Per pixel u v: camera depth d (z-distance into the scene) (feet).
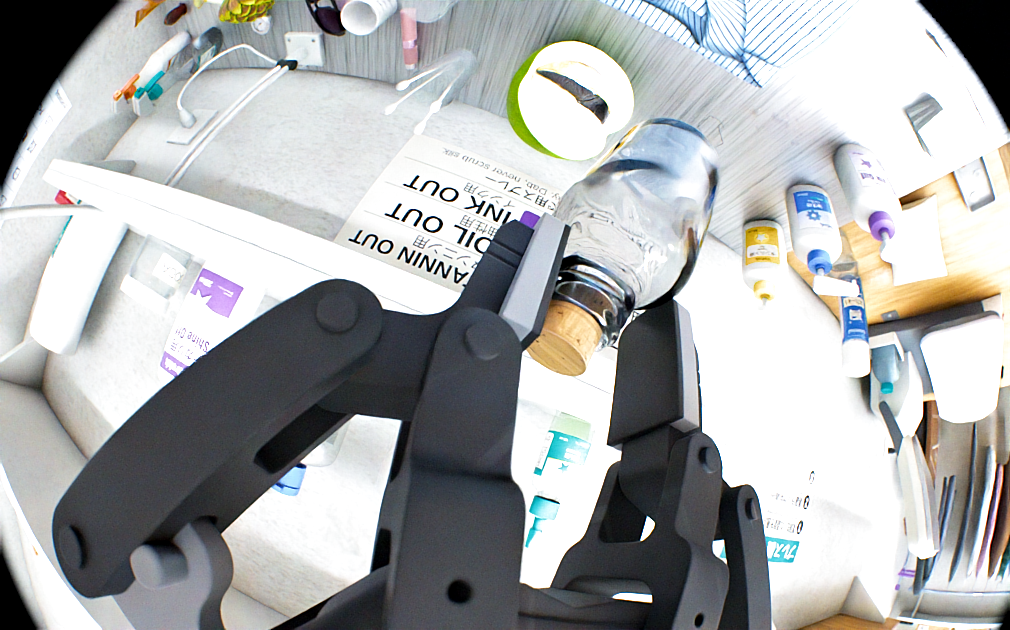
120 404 0.726
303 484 0.952
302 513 0.933
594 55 0.776
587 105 0.865
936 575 1.873
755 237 1.300
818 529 1.619
